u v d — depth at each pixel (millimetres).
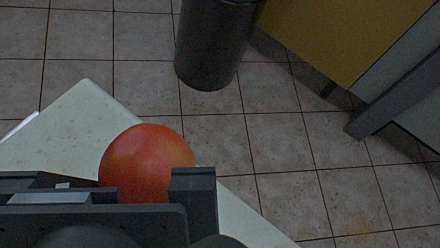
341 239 1519
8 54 1583
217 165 1554
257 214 558
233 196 561
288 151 1657
